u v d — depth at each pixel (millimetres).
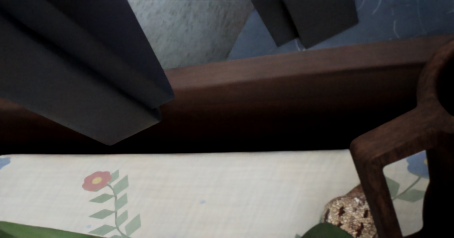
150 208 694
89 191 744
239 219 645
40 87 56
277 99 726
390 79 667
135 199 710
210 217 660
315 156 684
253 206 651
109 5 68
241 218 645
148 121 72
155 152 831
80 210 725
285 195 651
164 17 1428
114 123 69
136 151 841
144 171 739
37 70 54
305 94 711
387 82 670
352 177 640
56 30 52
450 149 401
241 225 639
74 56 57
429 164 441
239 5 1702
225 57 1629
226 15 1645
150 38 1383
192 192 693
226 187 683
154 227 673
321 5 63
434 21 1120
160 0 1419
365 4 1218
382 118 697
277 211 639
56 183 769
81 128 67
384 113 692
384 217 425
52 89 57
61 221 722
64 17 51
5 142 911
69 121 65
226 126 771
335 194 631
